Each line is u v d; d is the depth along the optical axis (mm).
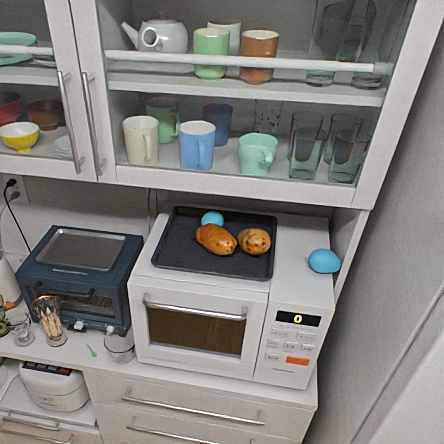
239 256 1046
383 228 897
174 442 1427
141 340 1121
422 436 739
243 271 1003
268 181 853
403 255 754
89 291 1140
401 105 708
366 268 983
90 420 1501
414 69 669
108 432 1480
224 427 1287
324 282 977
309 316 937
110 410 1364
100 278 1158
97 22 718
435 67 734
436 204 646
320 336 975
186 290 961
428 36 636
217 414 1169
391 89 695
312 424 1341
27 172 962
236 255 1049
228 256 1046
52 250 1251
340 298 1207
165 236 1089
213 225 1024
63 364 1228
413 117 810
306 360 1039
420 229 694
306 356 1034
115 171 912
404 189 801
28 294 1228
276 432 1243
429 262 640
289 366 1075
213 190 894
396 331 734
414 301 675
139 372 1192
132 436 1463
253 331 1004
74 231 1310
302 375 1089
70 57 766
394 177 873
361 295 991
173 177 892
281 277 991
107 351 1249
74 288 1166
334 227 1149
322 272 982
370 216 1015
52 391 1401
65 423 1548
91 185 1318
